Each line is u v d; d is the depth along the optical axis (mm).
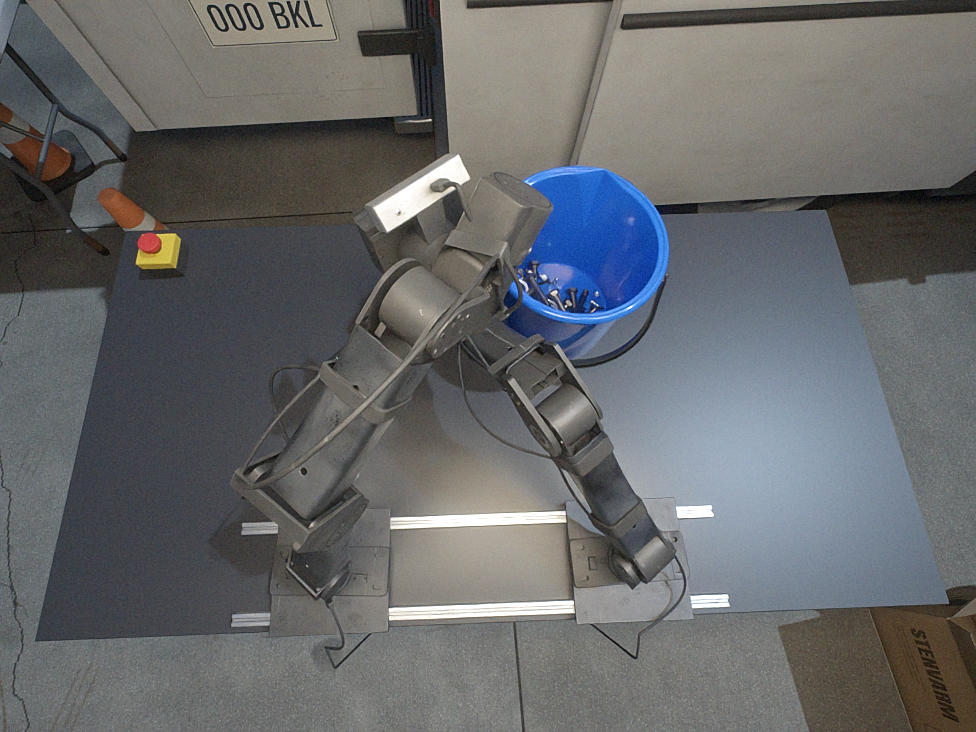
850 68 1046
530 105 1170
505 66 1066
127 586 847
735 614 1518
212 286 1031
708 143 1229
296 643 1491
